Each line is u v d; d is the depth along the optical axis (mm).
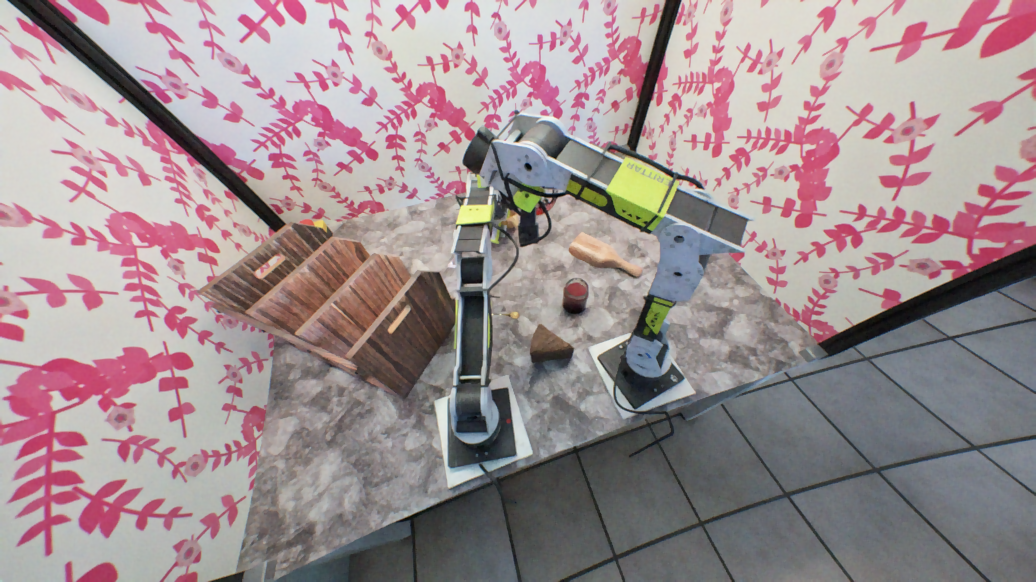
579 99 1036
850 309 728
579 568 1168
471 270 646
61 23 665
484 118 982
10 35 621
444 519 1253
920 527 1237
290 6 712
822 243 734
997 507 1274
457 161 1061
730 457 1332
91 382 515
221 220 840
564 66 947
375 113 886
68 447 480
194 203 784
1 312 471
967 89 538
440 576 1174
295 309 679
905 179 605
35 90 609
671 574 1158
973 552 1213
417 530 1242
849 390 1464
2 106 563
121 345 558
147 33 705
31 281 502
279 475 700
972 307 1657
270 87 794
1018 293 1688
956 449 1357
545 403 749
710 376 770
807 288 790
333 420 751
